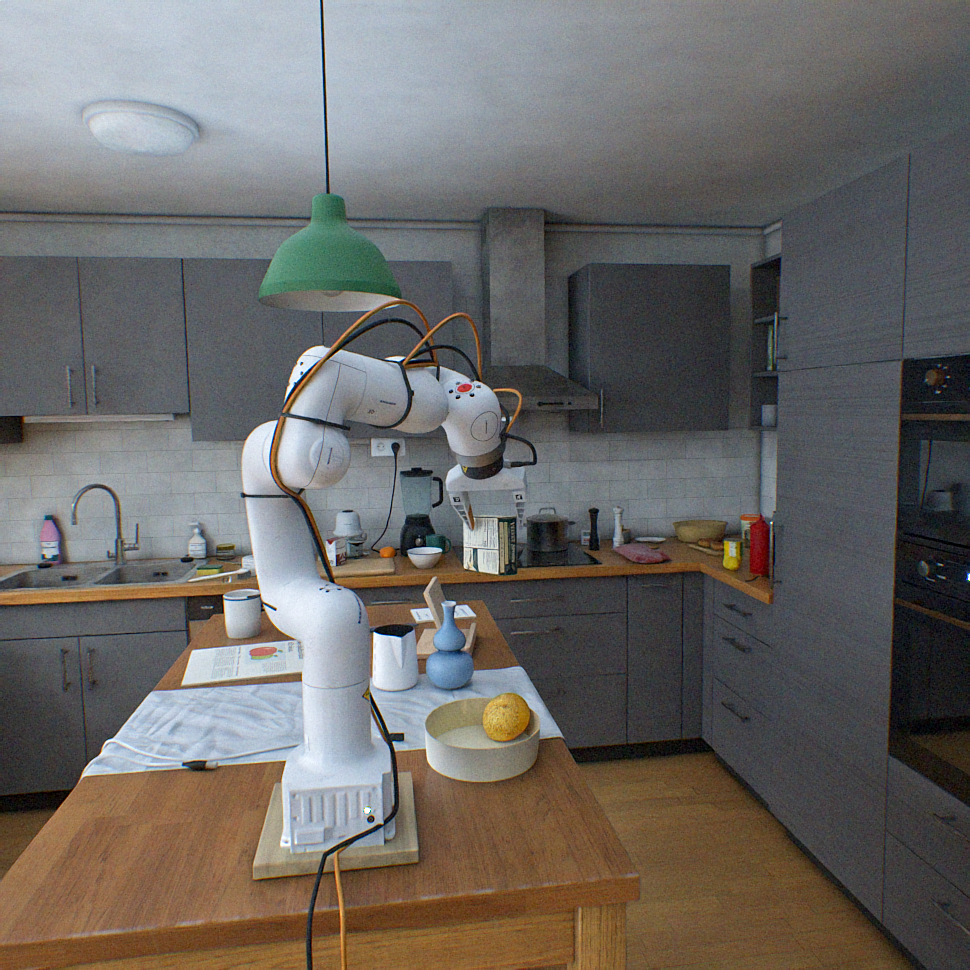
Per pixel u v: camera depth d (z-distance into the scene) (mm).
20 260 2904
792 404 2436
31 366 2943
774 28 1742
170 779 1030
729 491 3782
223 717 1236
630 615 3155
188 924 738
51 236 3233
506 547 1099
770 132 2403
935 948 1868
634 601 3152
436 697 1308
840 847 2247
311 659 849
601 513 3695
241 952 777
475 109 2182
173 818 930
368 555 3403
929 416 1773
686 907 2299
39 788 2869
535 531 3401
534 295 3299
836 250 2183
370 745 891
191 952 769
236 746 1127
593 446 3659
